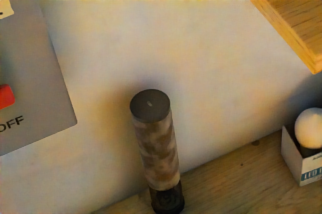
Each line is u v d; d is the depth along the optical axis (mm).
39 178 889
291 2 524
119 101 850
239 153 1041
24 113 685
